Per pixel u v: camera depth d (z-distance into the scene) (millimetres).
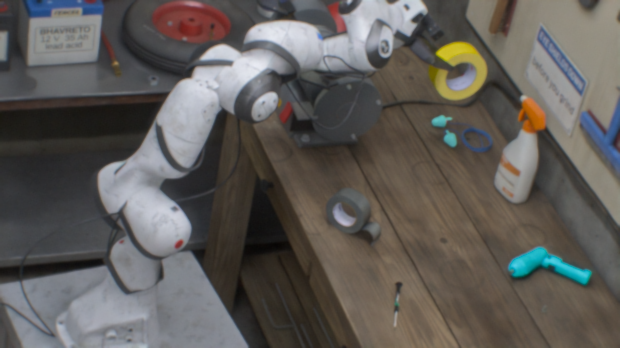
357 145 3822
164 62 4147
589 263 3592
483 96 4066
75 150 4819
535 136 3646
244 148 4139
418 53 3451
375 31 3306
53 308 3326
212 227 4363
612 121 3389
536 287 3488
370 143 3839
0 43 4007
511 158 3685
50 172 4692
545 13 3684
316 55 3141
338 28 4486
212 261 4387
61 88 4052
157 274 3200
